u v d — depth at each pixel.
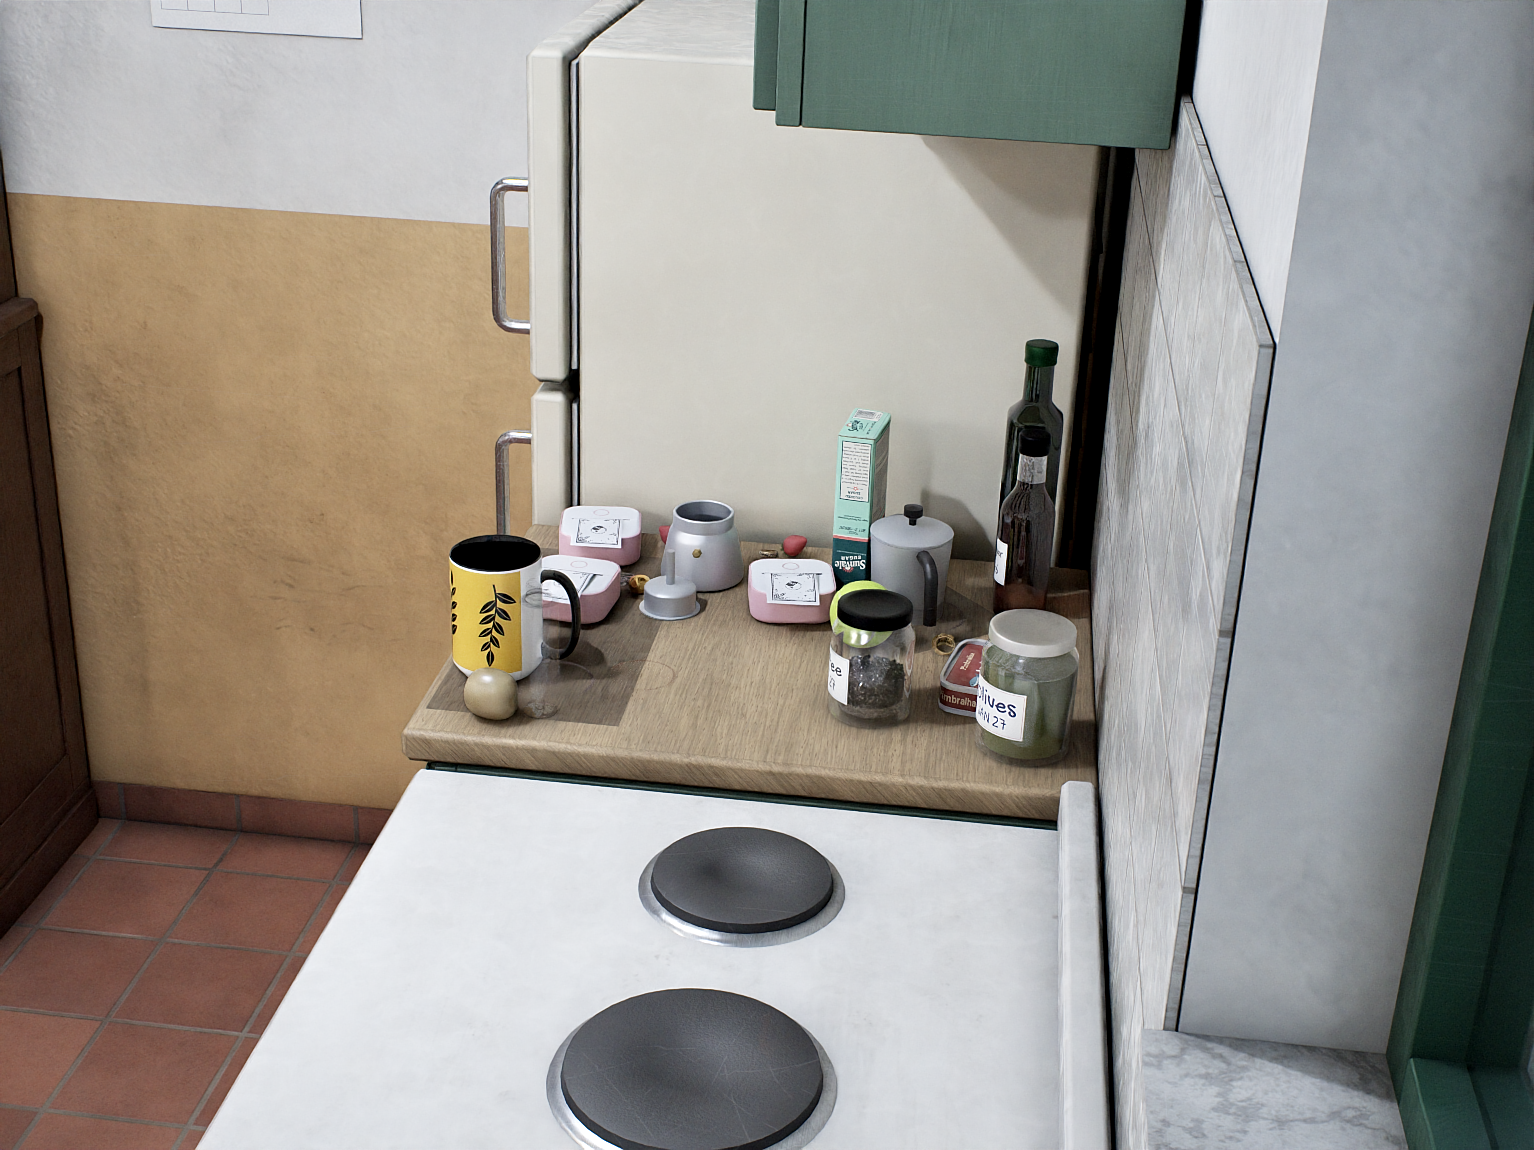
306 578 3.129
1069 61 1.500
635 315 2.171
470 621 1.869
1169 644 1.240
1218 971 1.077
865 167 2.075
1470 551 0.965
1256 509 0.970
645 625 2.026
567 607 2.012
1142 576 1.485
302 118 2.834
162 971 2.973
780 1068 1.406
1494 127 0.885
